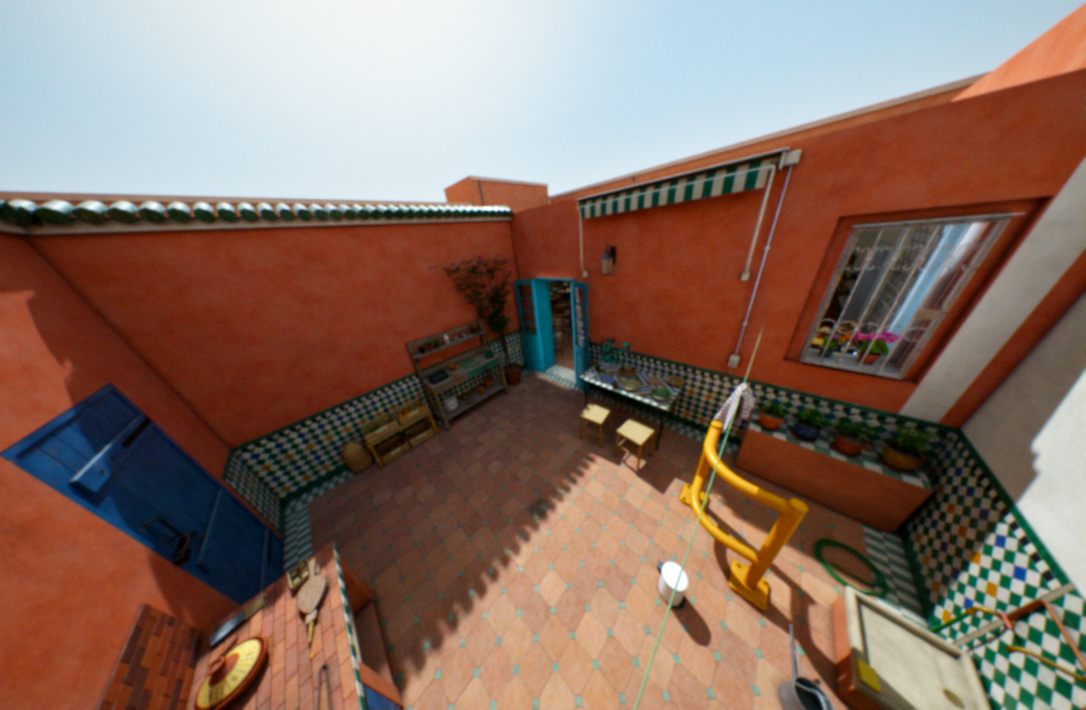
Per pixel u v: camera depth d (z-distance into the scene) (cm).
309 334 277.5
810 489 237.5
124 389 173.9
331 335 291.9
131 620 113.5
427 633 184.0
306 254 260.4
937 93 546.9
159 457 173.4
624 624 177.6
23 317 137.4
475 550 231.2
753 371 265.4
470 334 422.9
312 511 285.9
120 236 186.1
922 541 185.5
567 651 168.8
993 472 154.2
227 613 158.7
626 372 355.9
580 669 161.2
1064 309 144.0
